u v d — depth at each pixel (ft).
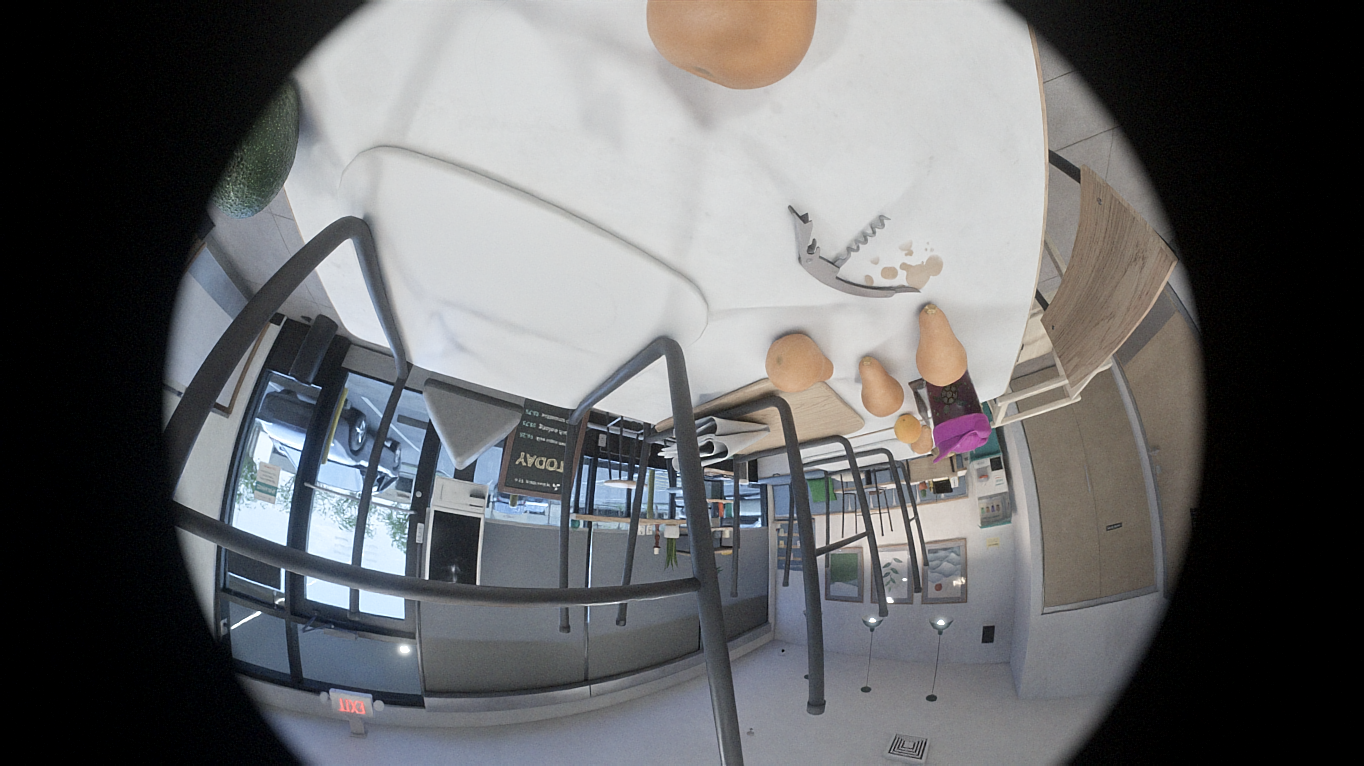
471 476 5.350
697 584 0.619
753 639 10.105
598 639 6.626
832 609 9.772
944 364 0.808
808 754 3.560
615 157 0.448
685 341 1.040
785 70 0.195
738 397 1.505
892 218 0.513
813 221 0.574
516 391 1.486
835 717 4.758
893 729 3.528
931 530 7.886
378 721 1.986
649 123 0.381
